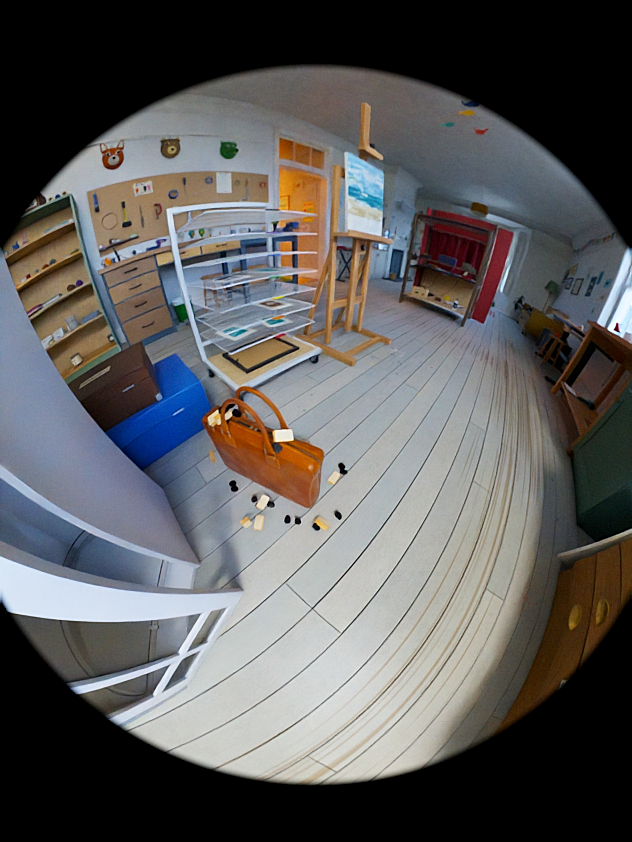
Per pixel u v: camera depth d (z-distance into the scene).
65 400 0.265
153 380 0.658
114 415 0.575
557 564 0.422
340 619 0.451
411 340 1.700
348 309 1.359
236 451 0.614
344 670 0.338
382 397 1.118
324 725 0.201
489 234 1.288
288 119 0.940
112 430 0.582
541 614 0.309
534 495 0.676
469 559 0.544
